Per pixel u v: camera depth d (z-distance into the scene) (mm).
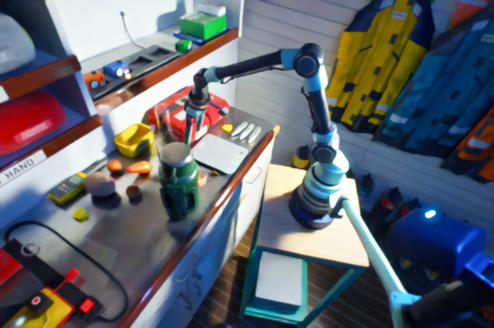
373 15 1162
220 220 1119
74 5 755
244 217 1568
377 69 1327
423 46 1190
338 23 1362
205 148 1157
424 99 1284
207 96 782
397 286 397
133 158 1093
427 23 1139
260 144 1212
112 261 797
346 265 853
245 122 1309
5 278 711
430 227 279
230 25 1155
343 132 1725
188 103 793
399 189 1778
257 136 1282
